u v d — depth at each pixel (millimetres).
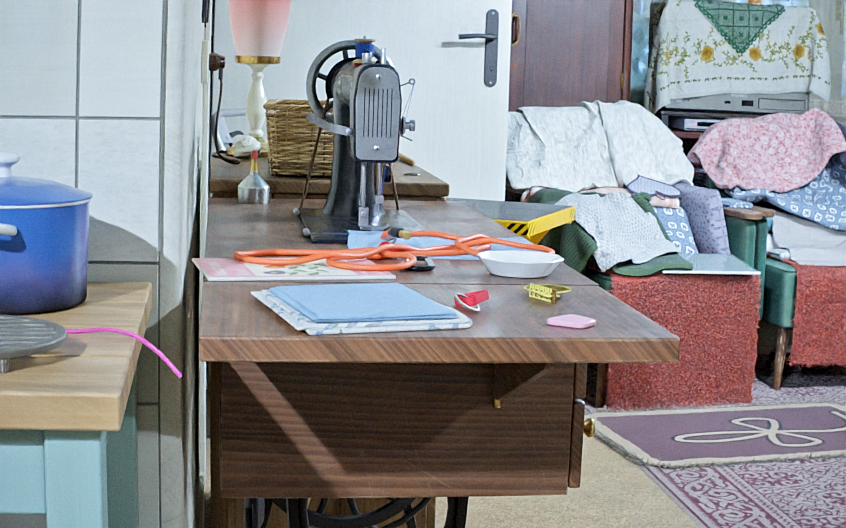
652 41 5573
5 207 1236
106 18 1445
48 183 1304
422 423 1630
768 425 4096
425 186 2537
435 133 4373
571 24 5371
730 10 5426
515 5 5332
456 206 2446
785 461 3735
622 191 4512
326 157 2553
